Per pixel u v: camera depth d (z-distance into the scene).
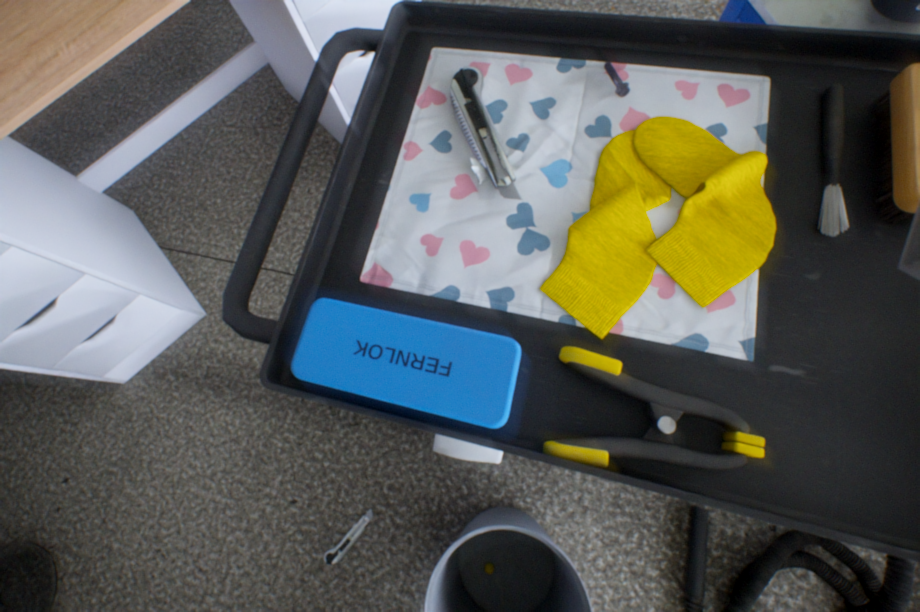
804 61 0.431
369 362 0.338
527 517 1.044
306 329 0.353
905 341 0.346
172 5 0.766
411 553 1.129
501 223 0.421
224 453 1.271
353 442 1.232
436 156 0.453
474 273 0.409
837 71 0.424
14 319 0.976
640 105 0.440
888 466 0.322
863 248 0.371
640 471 0.342
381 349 0.339
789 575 1.013
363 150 0.467
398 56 0.501
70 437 1.348
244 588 1.156
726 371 0.356
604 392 0.364
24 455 1.350
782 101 0.422
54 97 0.743
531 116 0.453
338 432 1.246
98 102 1.767
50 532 1.267
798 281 0.370
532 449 0.354
